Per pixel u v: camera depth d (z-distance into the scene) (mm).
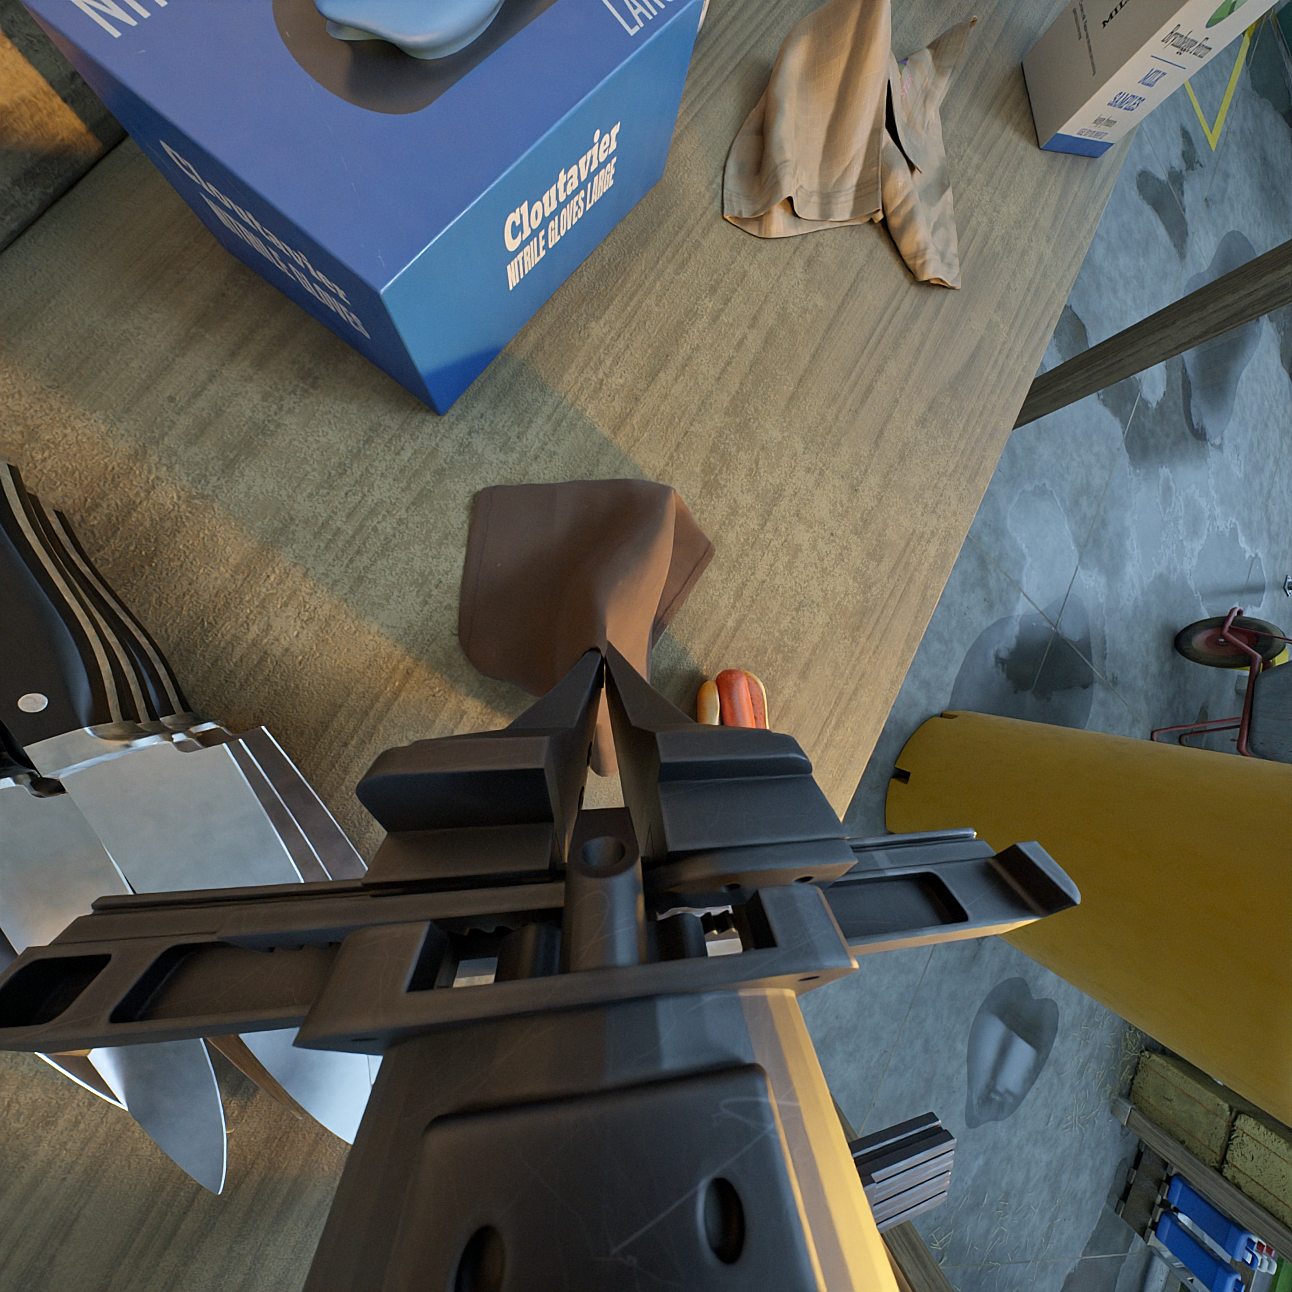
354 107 106
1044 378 904
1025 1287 1928
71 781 106
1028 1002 1845
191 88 94
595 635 115
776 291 231
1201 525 2376
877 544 264
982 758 1244
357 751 164
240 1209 152
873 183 237
